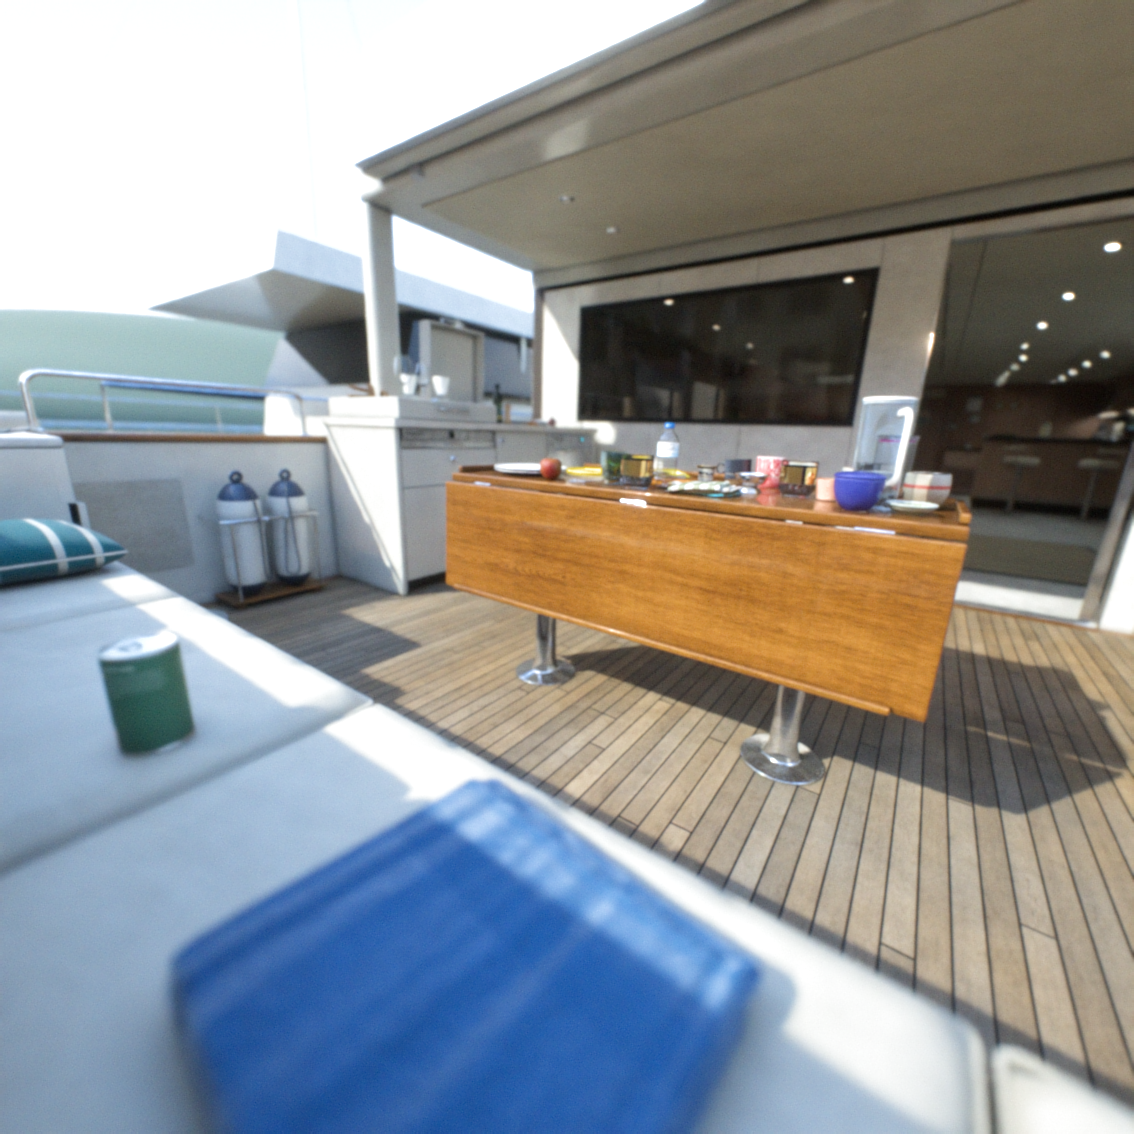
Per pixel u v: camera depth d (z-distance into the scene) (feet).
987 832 3.804
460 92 7.812
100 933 1.305
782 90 5.943
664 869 1.550
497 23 7.221
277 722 2.264
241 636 3.155
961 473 29.276
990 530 17.544
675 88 6.032
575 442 11.959
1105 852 3.653
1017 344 17.324
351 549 9.308
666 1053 0.971
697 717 5.224
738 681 6.027
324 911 1.217
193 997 1.031
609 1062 0.955
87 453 6.569
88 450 6.572
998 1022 2.550
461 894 1.288
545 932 1.199
